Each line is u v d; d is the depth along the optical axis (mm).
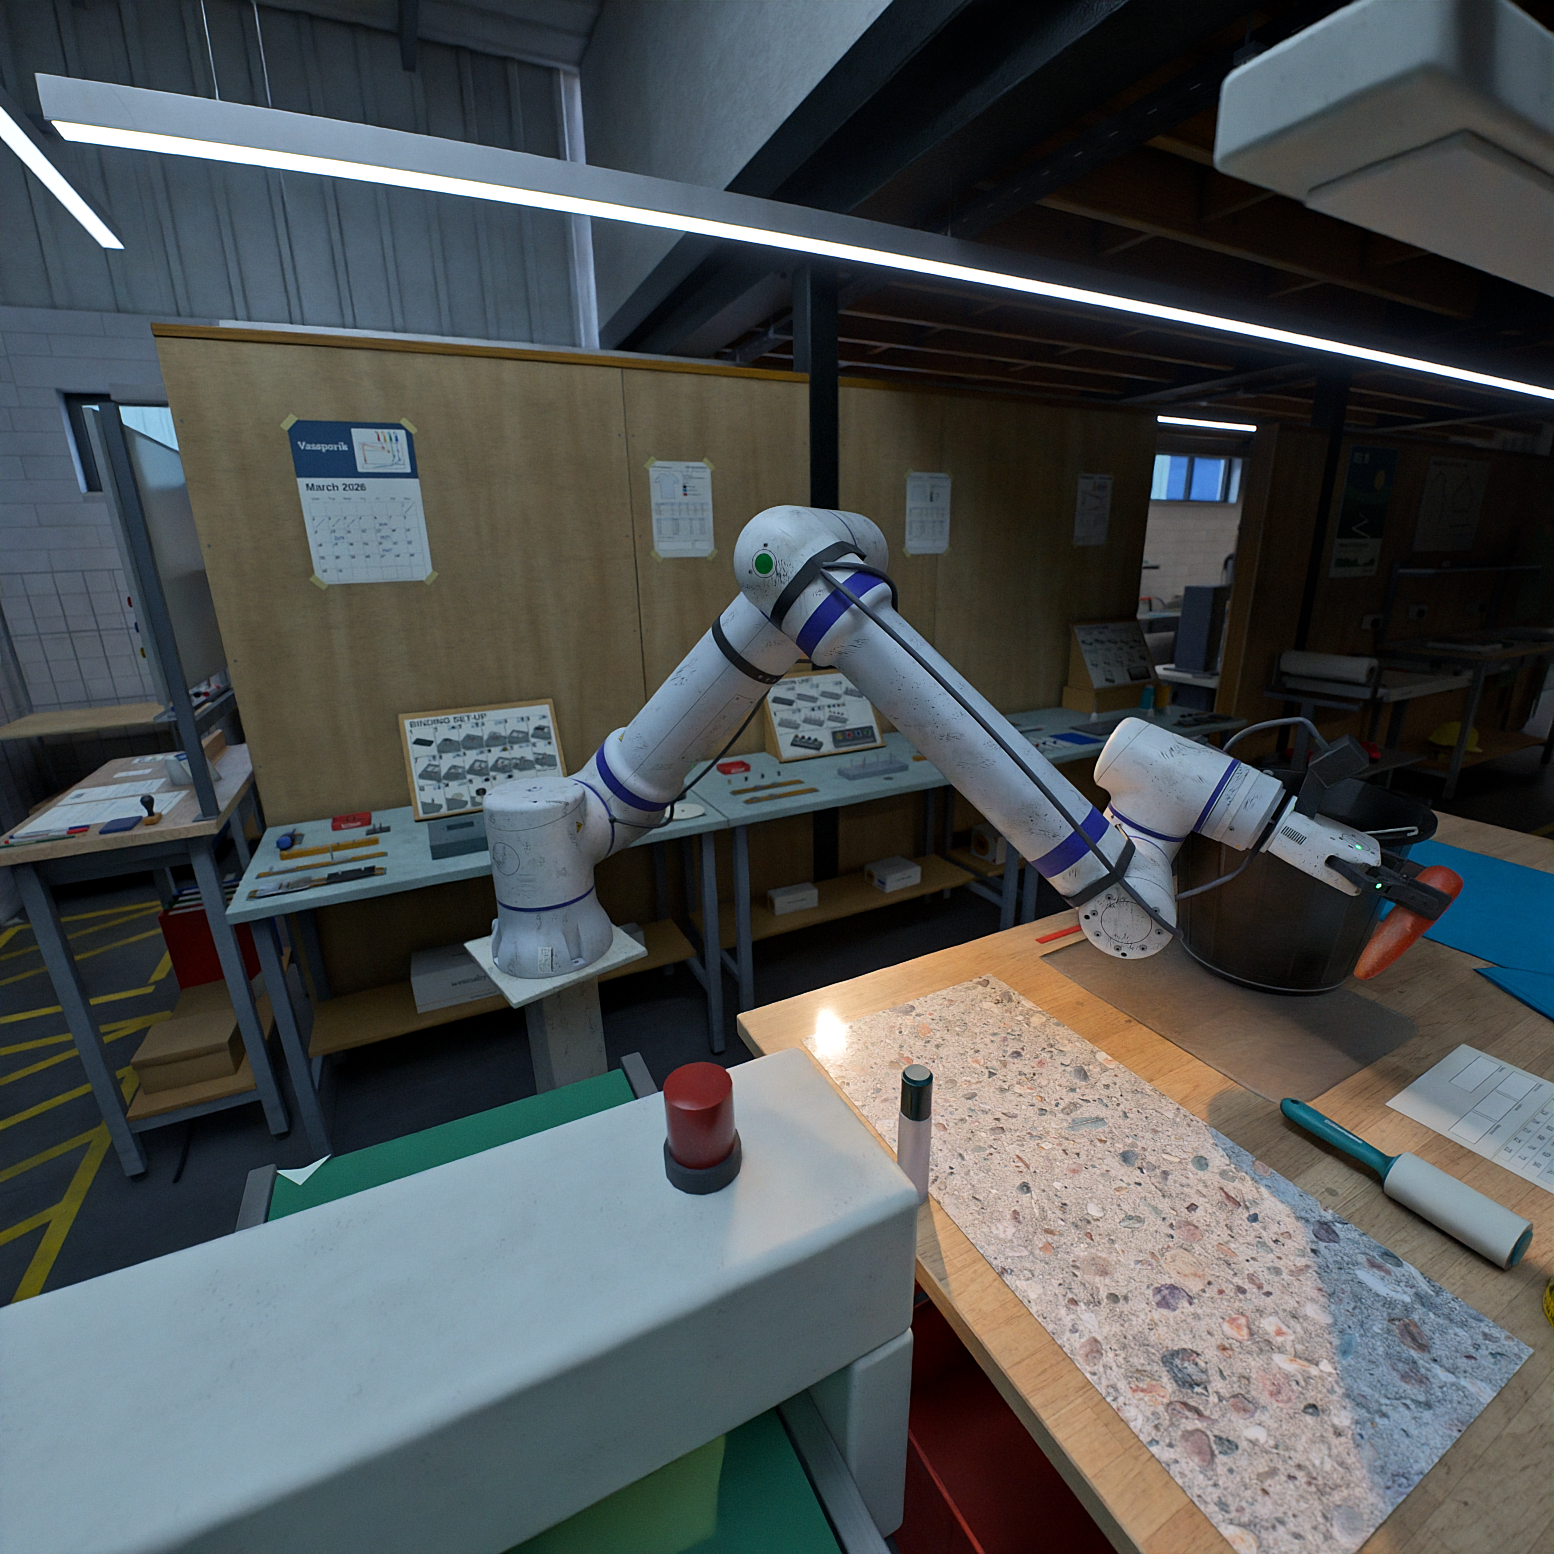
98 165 3301
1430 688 3821
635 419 2249
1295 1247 655
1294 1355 565
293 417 1870
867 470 2646
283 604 1967
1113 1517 475
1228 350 4073
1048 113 1575
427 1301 457
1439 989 1030
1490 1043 914
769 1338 499
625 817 1245
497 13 3557
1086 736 2857
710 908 2155
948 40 1667
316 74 3560
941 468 2782
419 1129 2024
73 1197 1800
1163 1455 505
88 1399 399
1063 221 2529
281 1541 369
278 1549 370
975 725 823
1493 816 4086
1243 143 319
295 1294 462
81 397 3537
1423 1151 755
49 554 3557
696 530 2423
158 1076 1880
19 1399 398
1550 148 309
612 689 2436
